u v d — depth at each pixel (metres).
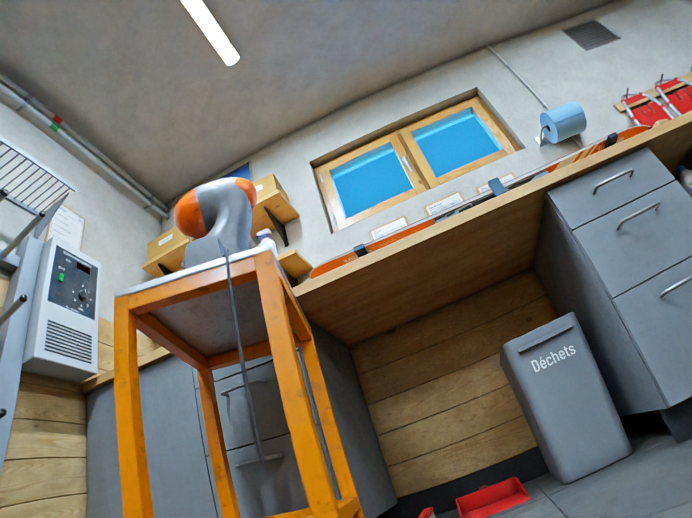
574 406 1.060
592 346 1.281
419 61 2.423
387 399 1.689
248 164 2.640
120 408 0.623
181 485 1.155
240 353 0.635
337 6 1.944
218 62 2.015
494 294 1.733
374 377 1.751
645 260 0.991
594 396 1.050
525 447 1.416
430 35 2.264
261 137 2.592
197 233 1.097
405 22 2.142
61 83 1.732
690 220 0.984
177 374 1.351
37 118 1.749
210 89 2.147
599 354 1.232
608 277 1.014
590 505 0.693
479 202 1.440
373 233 2.070
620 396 1.140
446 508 1.406
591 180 1.151
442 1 2.065
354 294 1.405
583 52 2.162
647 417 1.287
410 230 1.486
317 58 2.206
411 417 1.622
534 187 1.183
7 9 1.409
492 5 2.152
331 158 2.497
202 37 1.849
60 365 1.287
